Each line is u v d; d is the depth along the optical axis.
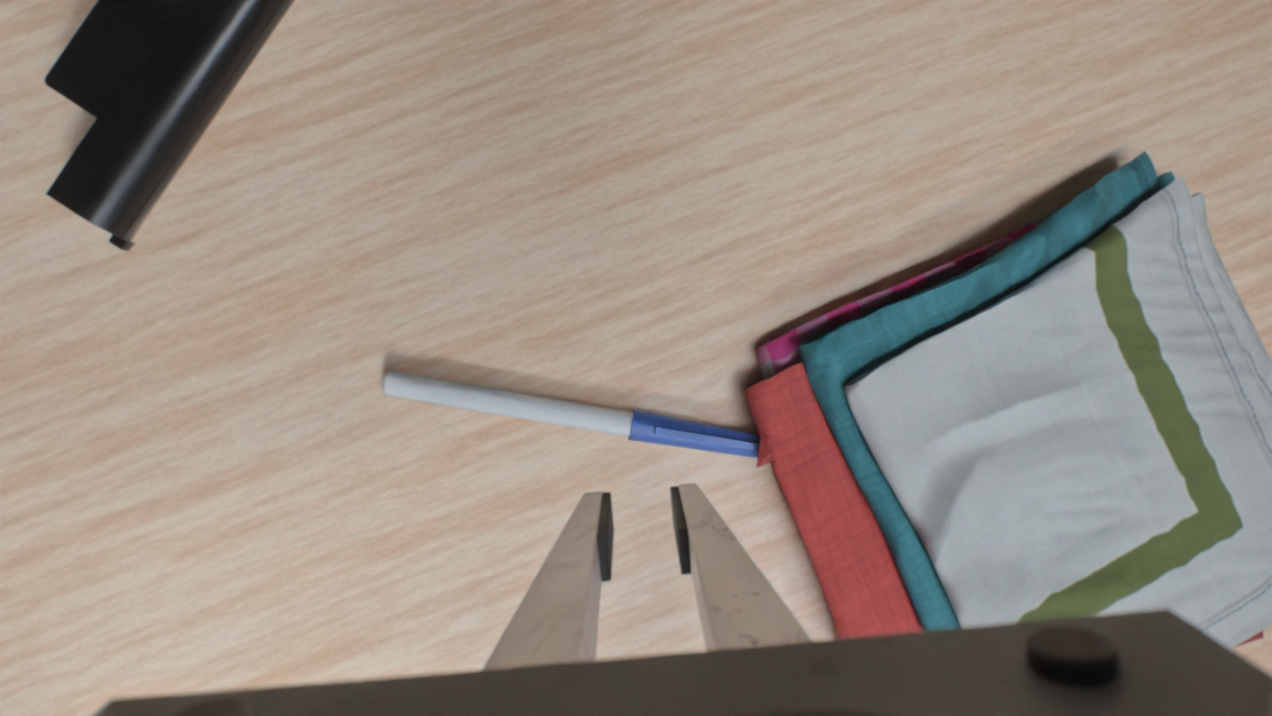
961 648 0.065
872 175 0.312
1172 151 0.320
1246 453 0.307
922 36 0.313
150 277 0.294
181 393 0.295
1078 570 0.299
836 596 0.291
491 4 0.302
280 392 0.297
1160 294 0.303
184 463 0.295
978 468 0.297
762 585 0.128
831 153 0.311
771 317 0.309
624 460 0.305
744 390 0.308
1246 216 0.322
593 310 0.305
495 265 0.302
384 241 0.300
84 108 0.271
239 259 0.296
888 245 0.312
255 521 0.296
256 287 0.296
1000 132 0.315
